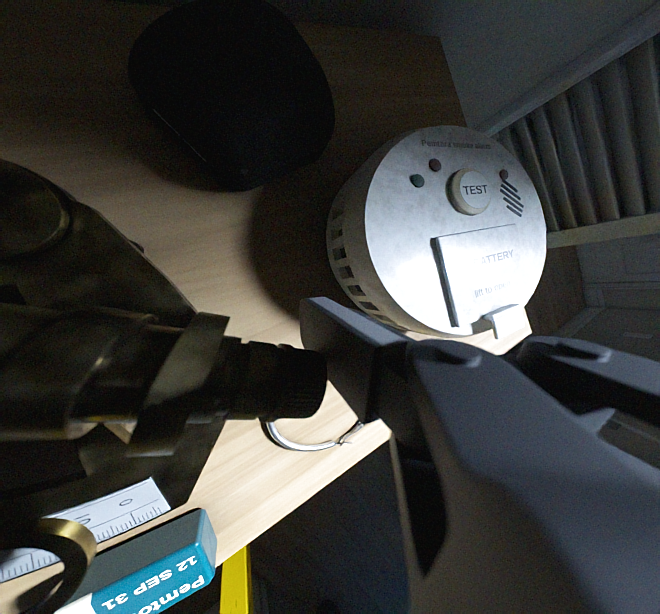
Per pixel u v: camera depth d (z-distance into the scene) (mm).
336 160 117
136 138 84
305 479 120
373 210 82
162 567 80
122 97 82
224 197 97
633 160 321
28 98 73
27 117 73
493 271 107
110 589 75
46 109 75
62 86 76
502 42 189
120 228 84
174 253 91
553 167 389
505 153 111
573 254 1862
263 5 66
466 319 101
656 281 1602
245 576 346
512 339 191
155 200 88
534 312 1668
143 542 87
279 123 74
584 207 396
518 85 270
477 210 100
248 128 72
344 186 99
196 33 62
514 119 360
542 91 286
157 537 88
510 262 113
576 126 385
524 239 121
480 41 180
